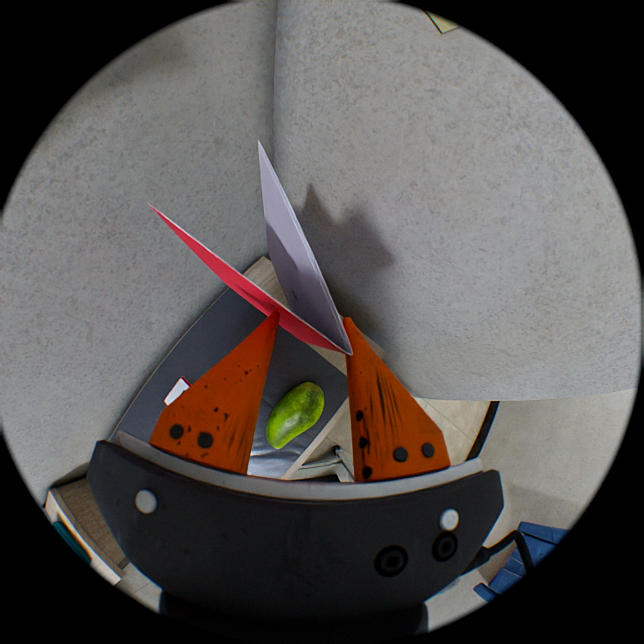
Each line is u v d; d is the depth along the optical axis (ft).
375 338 1.761
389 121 0.403
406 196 0.613
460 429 3.787
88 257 0.379
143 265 0.646
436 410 3.893
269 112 0.556
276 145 0.741
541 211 0.273
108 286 0.525
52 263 0.248
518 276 0.480
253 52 0.245
